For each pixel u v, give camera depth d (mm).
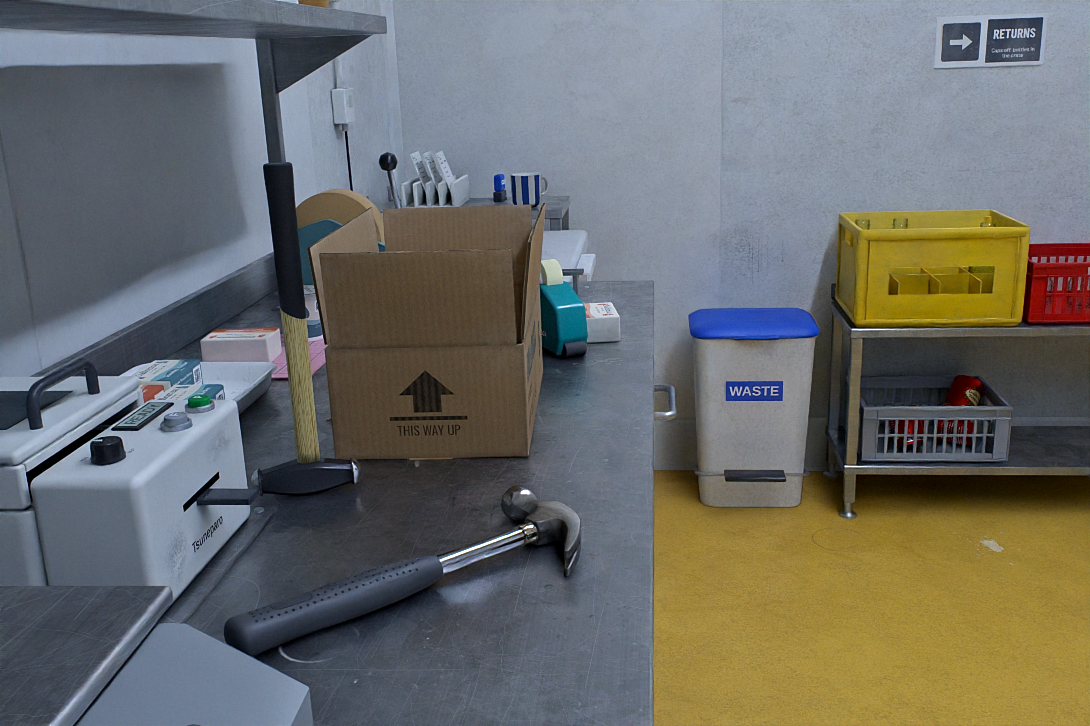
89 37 1495
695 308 3268
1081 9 2920
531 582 863
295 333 1010
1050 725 2059
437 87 3156
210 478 902
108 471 795
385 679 734
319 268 1110
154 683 594
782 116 3081
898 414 2926
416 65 3144
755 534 2921
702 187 3161
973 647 2335
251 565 911
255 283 1936
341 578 882
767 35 3022
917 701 2150
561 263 2367
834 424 3241
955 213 3046
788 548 2832
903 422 2971
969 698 2153
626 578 864
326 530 974
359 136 2858
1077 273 2770
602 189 3193
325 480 1053
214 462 910
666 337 3304
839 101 3053
